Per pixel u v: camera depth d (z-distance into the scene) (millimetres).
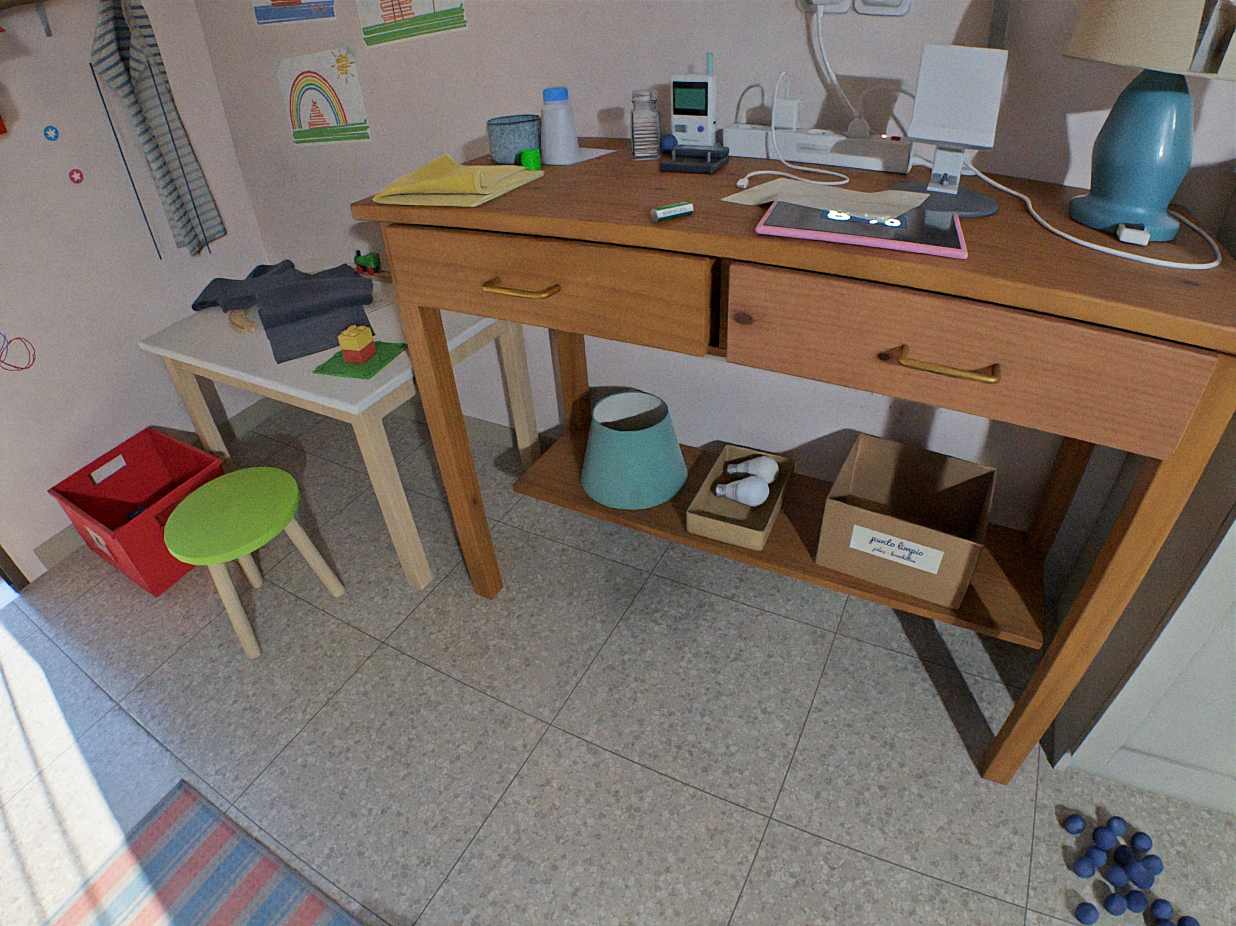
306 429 1885
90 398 1429
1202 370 500
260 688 1150
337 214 1573
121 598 1332
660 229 676
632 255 703
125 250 1421
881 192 767
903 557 1045
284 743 1058
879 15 857
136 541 1266
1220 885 784
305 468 1724
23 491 1321
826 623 1255
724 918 833
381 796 986
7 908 781
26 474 1320
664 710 1115
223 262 1679
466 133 1279
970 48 679
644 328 750
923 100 716
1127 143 625
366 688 1156
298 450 1796
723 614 1285
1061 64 786
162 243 1503
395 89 1289
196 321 1388
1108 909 771
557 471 1393
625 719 1102
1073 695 988
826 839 917
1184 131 598
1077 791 935
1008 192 806
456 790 998
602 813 966
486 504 1580
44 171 1205
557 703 1131
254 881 855
